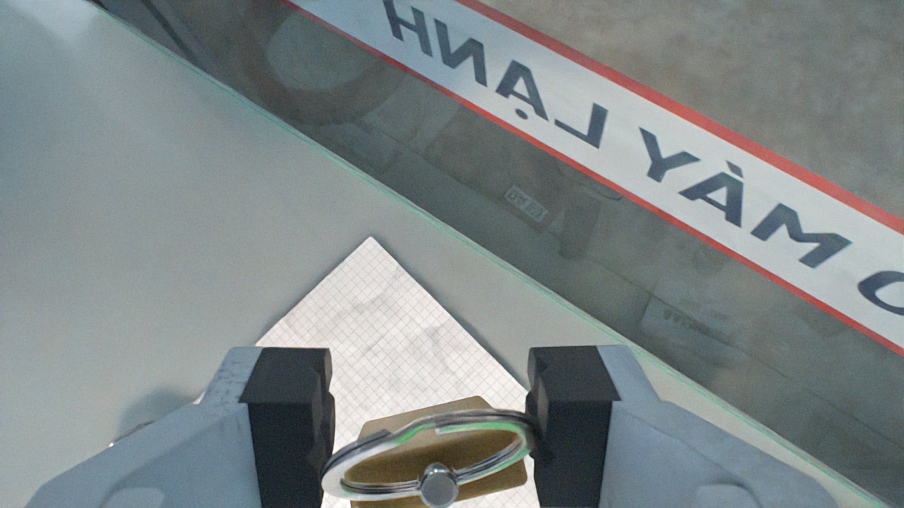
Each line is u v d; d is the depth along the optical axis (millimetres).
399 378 379
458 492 97
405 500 104
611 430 84
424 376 378
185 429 77
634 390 85
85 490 66
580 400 84
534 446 91
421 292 393
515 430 83
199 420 79
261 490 89
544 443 91
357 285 399
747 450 72
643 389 85
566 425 85
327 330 393
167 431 76
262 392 85
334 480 84
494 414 79
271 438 85
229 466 82
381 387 379
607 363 92
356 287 399
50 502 64
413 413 148
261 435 85
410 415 145
